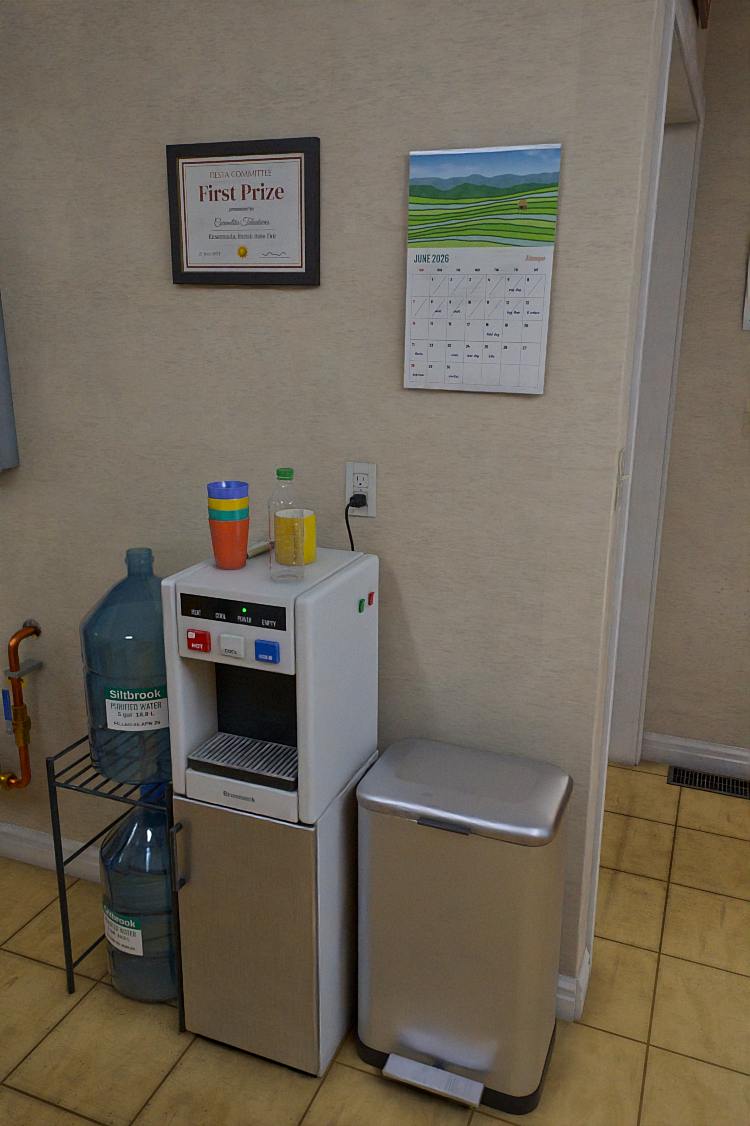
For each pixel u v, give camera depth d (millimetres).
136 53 1827
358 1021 1891
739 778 3030
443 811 1662
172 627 1672
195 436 2003
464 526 1812
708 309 2730
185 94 1808
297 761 1776
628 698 3058
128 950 2005
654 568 2918
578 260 1603
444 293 1694
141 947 1994
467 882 1676
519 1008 1704
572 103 1544
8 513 2274
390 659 1956
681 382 2811
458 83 1606
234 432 1962
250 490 1984
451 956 1732
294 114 1733
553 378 1671
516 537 1776
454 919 1708
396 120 1663
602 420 1656
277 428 1919
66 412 2123
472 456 1769
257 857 1733
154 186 1886
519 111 1579
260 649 1596
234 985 1843
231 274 1846
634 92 1504
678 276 2671
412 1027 1813
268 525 1989
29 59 1923
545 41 1536
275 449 1934
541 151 1567
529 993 1695
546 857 1624
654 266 2689
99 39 1850
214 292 1895
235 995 1849
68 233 1996
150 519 2109
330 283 1791
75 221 1981
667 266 2676
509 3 1543
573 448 1689
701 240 2691
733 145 2601
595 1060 1898
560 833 1706
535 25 1536
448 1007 1766
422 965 1764
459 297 1685
